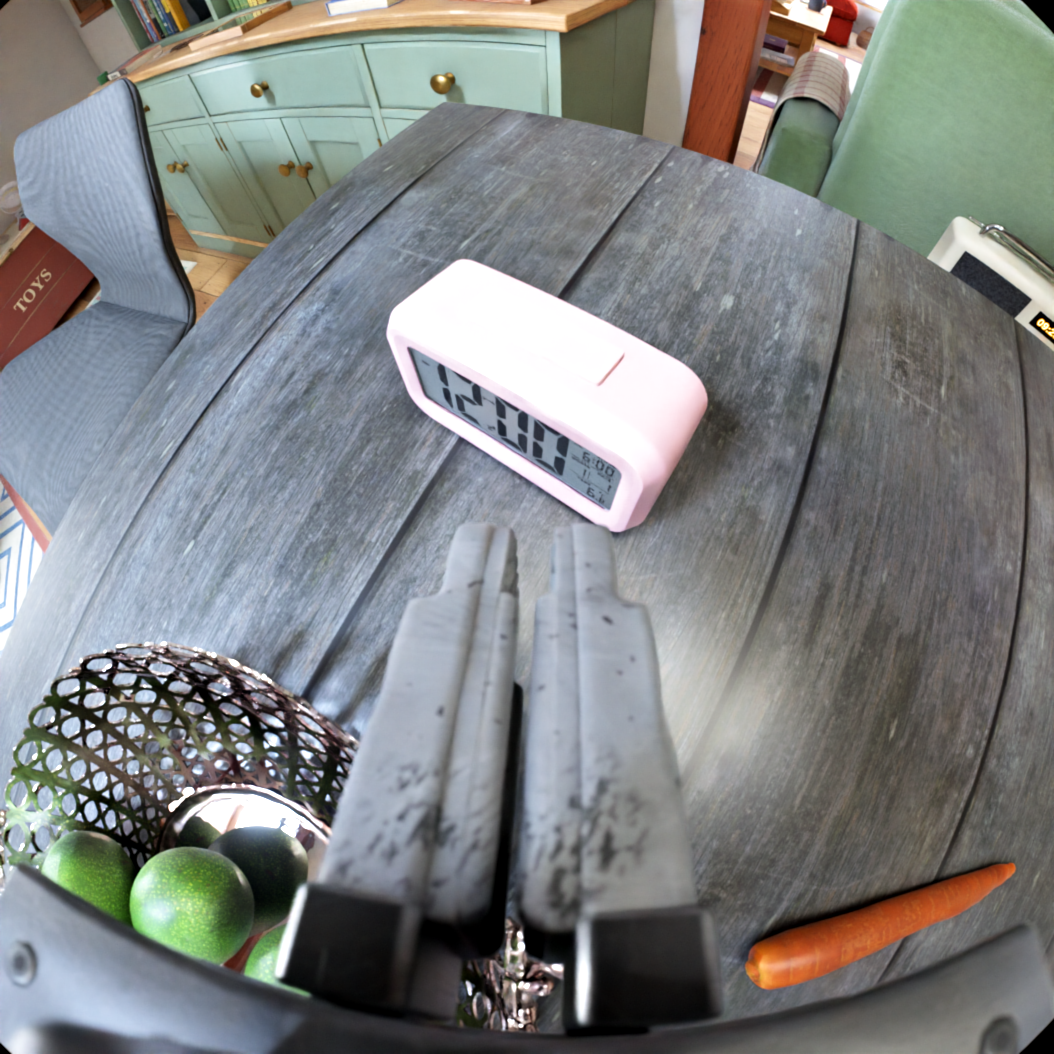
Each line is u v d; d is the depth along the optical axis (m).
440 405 0.235
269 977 0.120
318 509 0.239
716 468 0.230
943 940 0.135
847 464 0.225
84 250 0.737
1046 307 0.382
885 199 0.612
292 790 0.187
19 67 0.734
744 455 0.231
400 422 0.251
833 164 0.633
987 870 0.136
